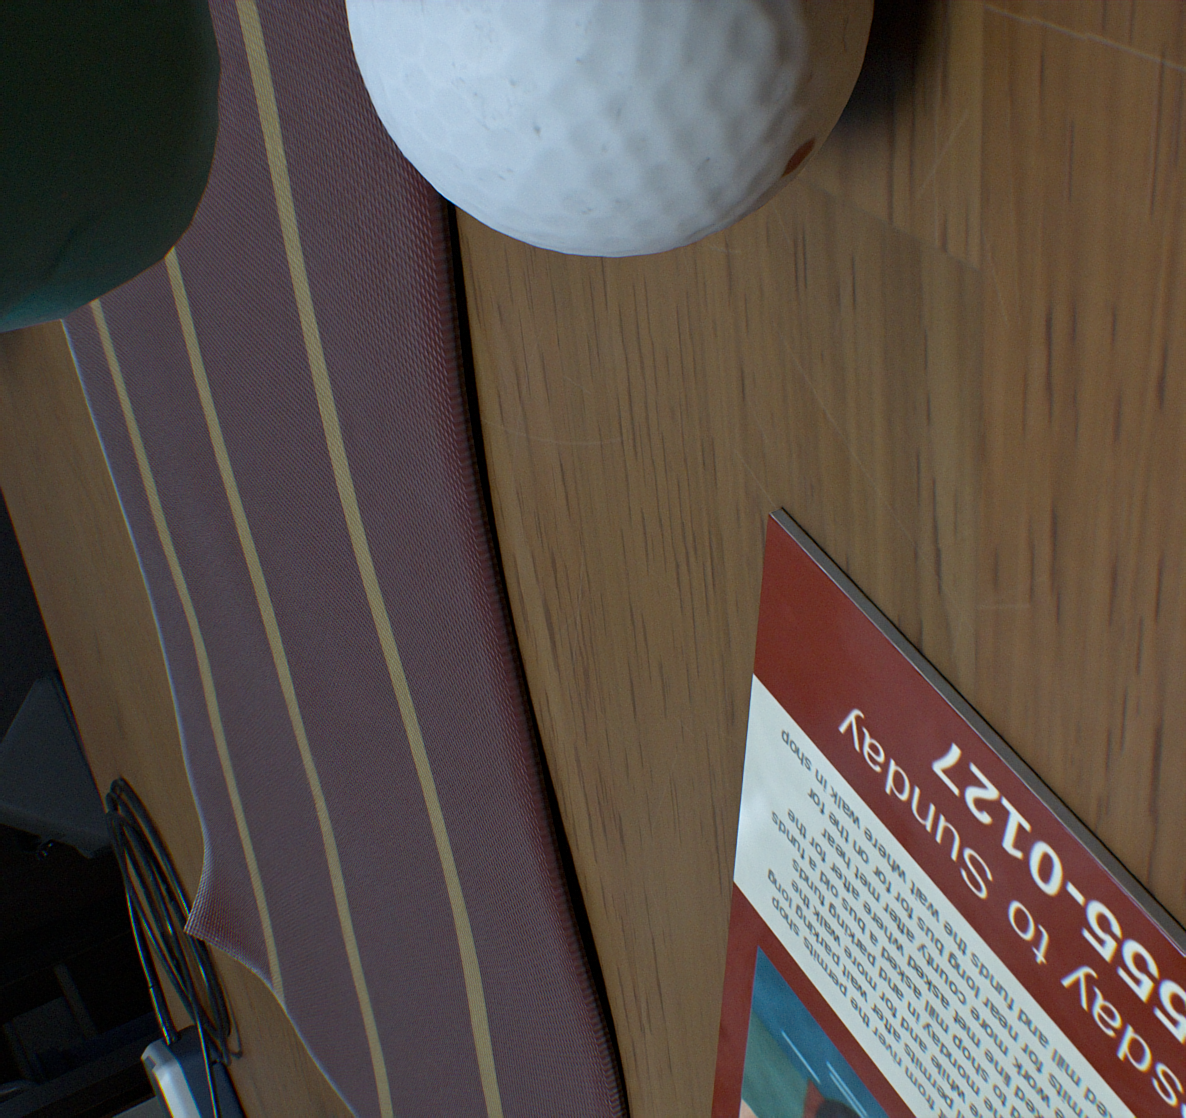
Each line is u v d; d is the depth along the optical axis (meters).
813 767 0.222
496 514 0.292
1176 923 0.171
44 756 3.923
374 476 0.332
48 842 5.007
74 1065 3.736
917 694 0.194
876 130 0.169
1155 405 0.149
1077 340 0.155
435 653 0.336
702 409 0.218
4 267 0.081
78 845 4.149
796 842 0.233
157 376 0.464
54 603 0.842
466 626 0.315
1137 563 0.158
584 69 0.139
